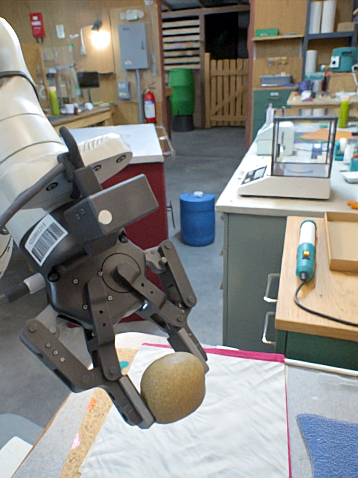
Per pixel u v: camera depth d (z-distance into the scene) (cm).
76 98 537.4
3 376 166.9
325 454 47.5
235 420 53.7
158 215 174.7
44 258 26.1
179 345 29.4
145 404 25.6
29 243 26.5
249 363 63.5
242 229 132.0
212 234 274.3
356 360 69.5
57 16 500.0
